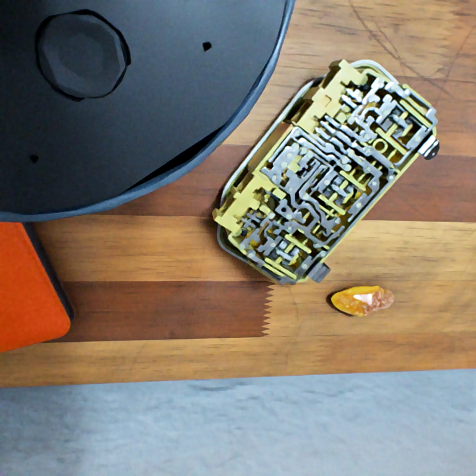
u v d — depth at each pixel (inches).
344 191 8.07
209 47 2.52
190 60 2.50
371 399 12.40
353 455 10.32
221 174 8.66
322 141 7.56
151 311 9.60
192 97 2.58
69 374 9.90
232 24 2.47
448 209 9.72
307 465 9.97
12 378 9.72
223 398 12.05
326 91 7.06
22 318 8.48
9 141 2.53
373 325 10.64
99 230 8.73
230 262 9.43
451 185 9.50
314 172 7.65
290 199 8.12
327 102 7.18
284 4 2.46
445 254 10.16
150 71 2.50
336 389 12.74
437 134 9.00
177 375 10.35
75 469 9.62
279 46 2.53
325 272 8.35
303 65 8.10
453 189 9.55
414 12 8.03
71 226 8.61
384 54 8.24
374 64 7.93
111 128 2.58
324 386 12.85
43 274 8.30
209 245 9.20
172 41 2.45
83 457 9.93
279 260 8.32
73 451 10.08
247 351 10.39
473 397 12.78
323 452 10.35
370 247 9.80
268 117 8.37
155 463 9.85
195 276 9.43
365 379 13.33
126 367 10.05
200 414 11.40
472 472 10.06
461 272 10.43
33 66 2.40
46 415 11.14
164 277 9.33
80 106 2.51
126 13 2.37
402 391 12.87
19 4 2.28
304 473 9.75
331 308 10.27
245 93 2.62
